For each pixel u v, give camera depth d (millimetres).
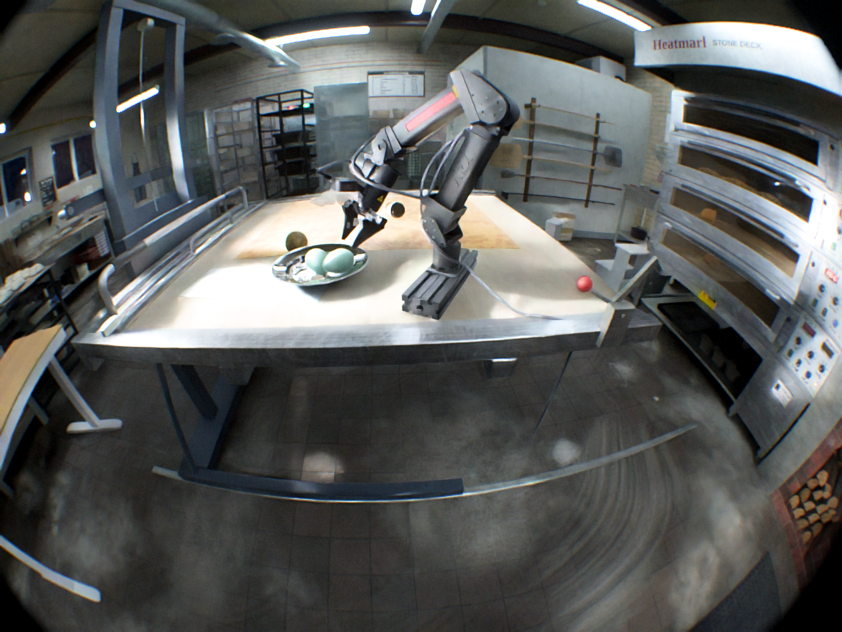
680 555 592
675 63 849
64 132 1898
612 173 3283
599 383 1547
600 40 2454
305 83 4191
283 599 655
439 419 1414
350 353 502
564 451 1201
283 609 619
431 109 492
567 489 1033
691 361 1603
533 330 524
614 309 476
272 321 578
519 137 3063
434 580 766
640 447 1131
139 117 3639
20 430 655
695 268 1414
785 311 692
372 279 725
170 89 787
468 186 540
